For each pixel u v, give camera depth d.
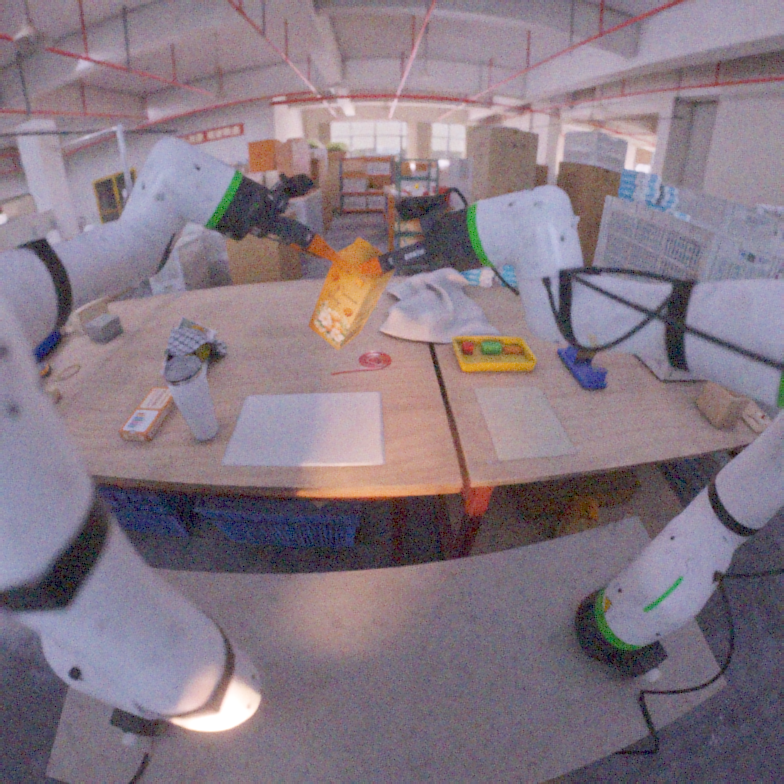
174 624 0.204
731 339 0.222
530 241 0.411
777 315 0.179
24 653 0.713
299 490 0.669
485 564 0.621
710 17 1.503
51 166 3.476
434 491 0.687
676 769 0.515
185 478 0.662
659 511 1.170
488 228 0.435
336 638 0.505
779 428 0.298
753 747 0.477
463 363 0.964
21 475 0.099
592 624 0.456
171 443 0.742
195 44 3.532
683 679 0.368
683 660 0.396
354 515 1.106
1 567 0.088
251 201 0.441
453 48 4.789
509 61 5.134
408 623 0.531
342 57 5.426
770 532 1.136
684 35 1.867
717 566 0.331
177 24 2.319
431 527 1.407
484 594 0.570
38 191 3.529
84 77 3.264
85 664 0.234
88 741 0.277
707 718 0.608
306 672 0.452
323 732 0.372
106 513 0.163
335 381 0.947
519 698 0.408
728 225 0.966
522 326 1.236
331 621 0.531
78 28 1.978
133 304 1.523
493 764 0.325
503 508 1.255
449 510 1.257
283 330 1.195
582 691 0.399
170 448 0.729
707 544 0.352
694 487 1.244
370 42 4.607
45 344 1.089
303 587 0.581
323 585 0.587
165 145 0.336
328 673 0.454
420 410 0.852
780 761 0.409
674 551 0.362
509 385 0.937
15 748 0.453
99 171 6.900
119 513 1.170
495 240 0.438
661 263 0.907
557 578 0.582
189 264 3.092
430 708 0.408
